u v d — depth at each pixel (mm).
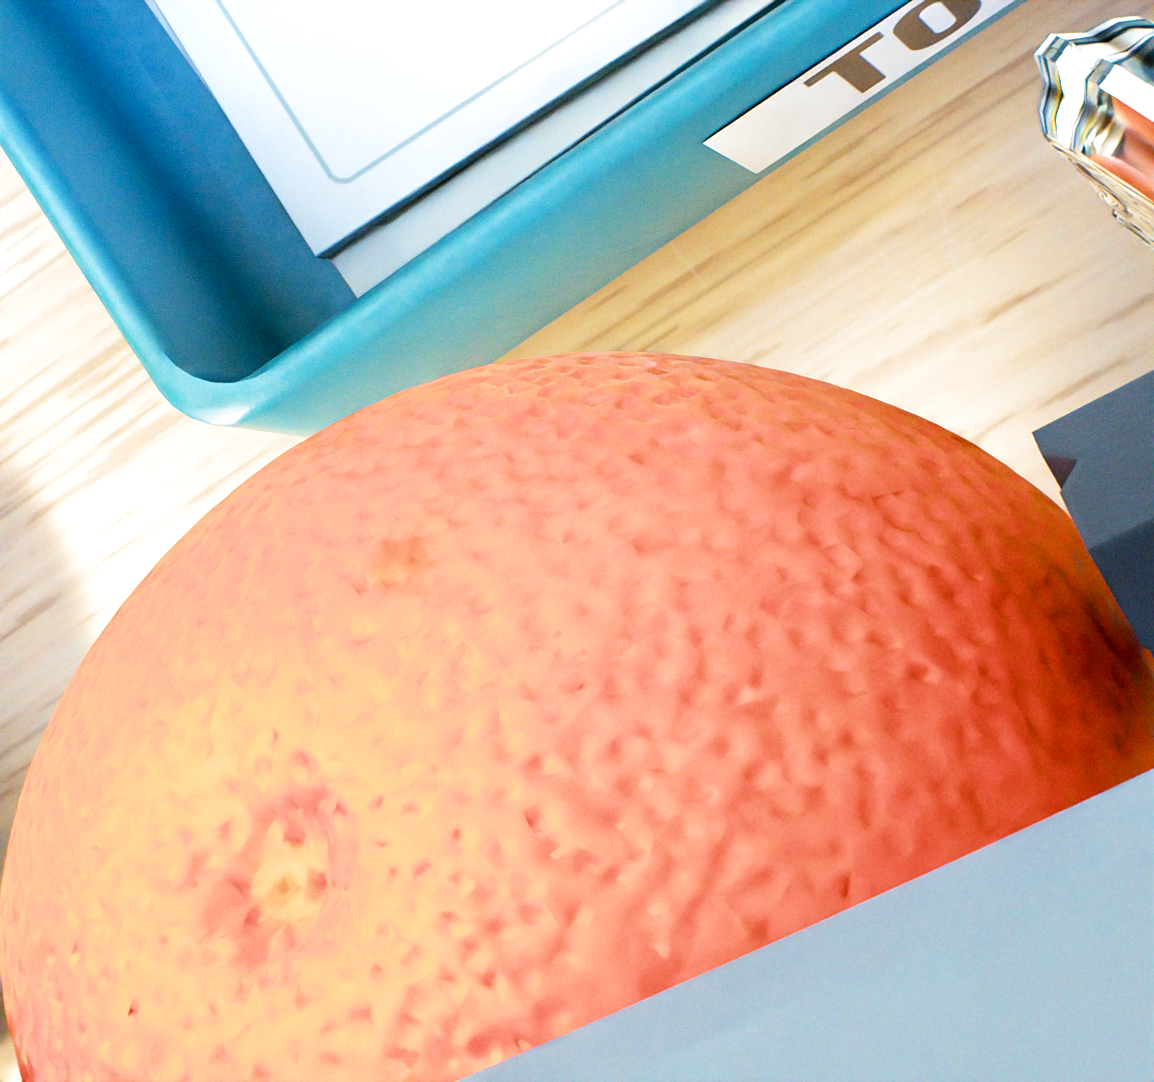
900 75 248
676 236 259
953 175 255
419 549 139
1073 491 130
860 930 94
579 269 252
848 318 258
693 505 138
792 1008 91
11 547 286
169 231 262
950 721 133
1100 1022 83
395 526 141
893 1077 86
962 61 255
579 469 141
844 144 259
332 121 264
